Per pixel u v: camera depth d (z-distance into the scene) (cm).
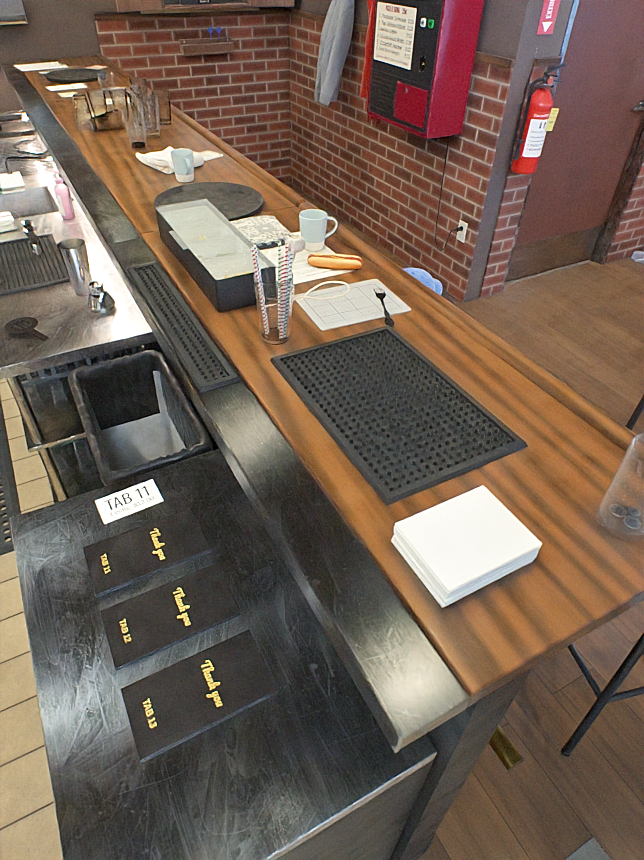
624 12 292.5
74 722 89.2
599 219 383.5
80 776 83.5
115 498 124.3
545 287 374.0
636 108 329.0
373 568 81.4
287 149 499.8
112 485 127.2
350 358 118.6
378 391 109.3
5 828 144.9
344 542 84.7
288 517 88.2
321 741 87.7
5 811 147.6
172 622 101.2
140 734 87.1
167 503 123.5
